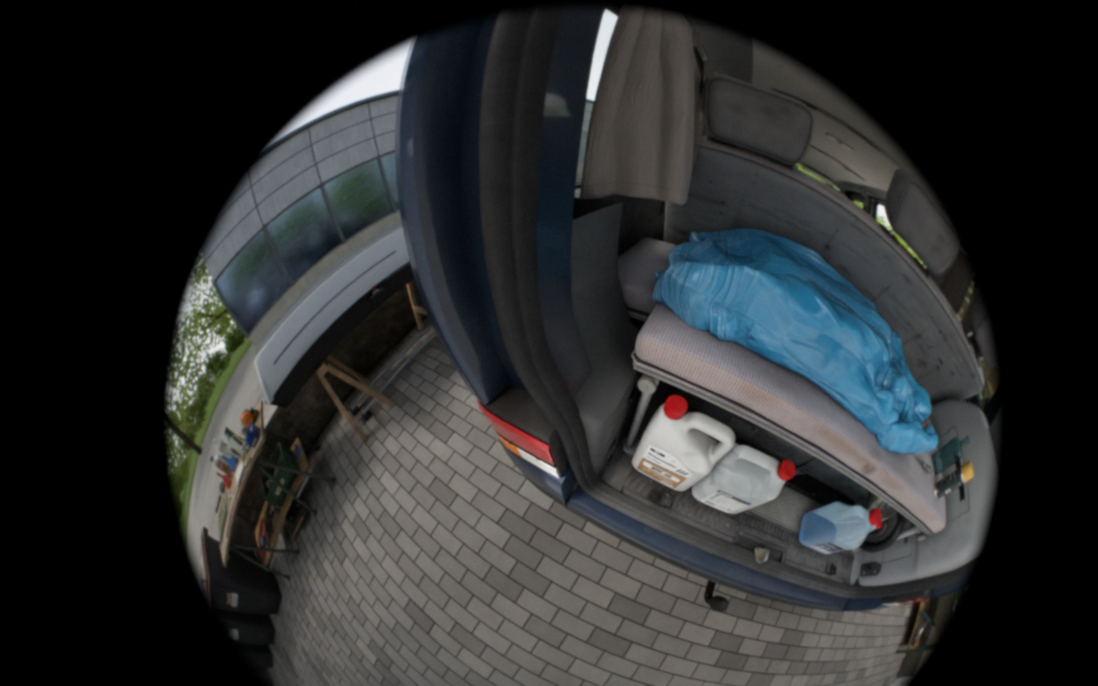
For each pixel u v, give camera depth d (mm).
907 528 292
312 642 521
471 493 1258
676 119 167
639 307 511
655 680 735
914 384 214
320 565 900
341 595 832
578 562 1082
